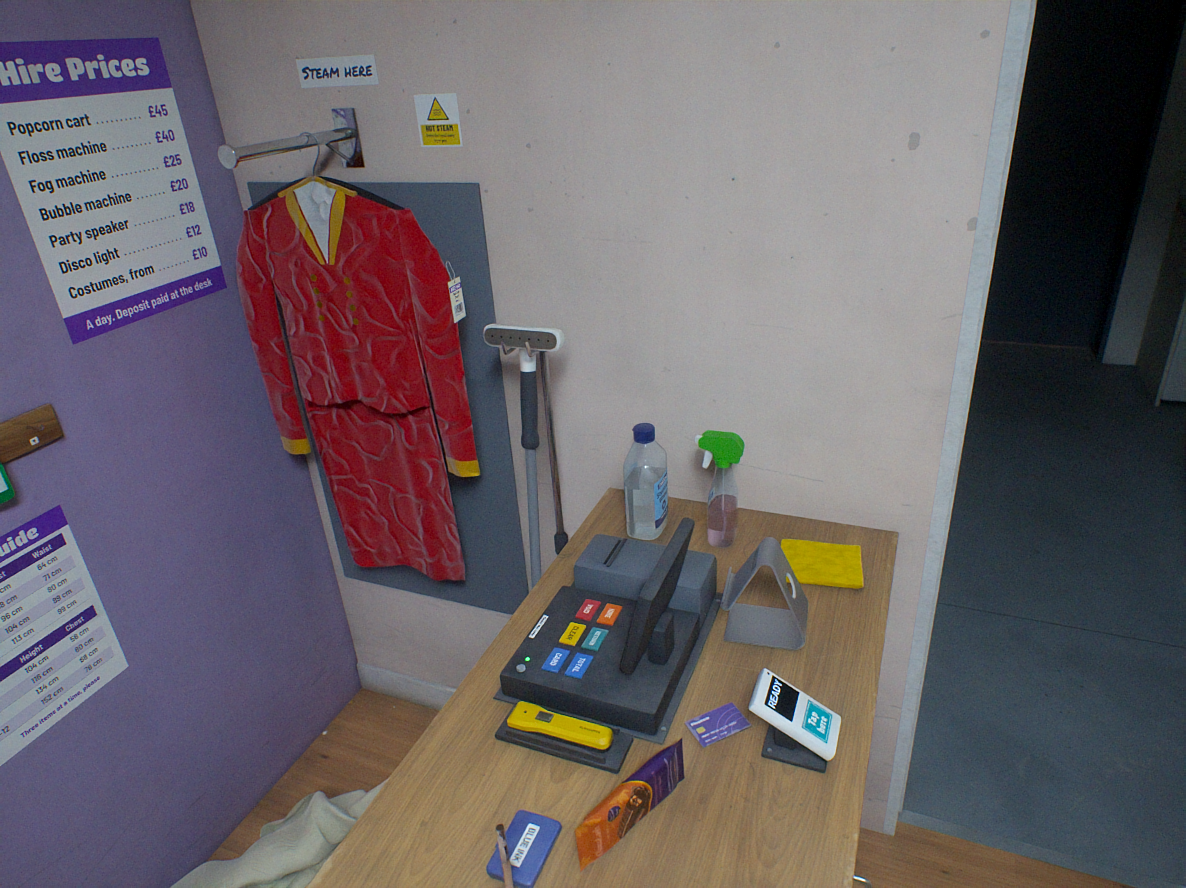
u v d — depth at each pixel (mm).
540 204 1609
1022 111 4363
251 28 1684
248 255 1769
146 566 1782
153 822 1886
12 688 1539
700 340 1607
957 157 1293
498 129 1573
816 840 1019
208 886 1833
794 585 1351
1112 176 4337
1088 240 4512
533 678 1236
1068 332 4759
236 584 2033
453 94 1576
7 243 1433
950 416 1483
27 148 1443
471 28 1504
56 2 1459
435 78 1576
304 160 1780
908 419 1516
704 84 1391
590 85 1467
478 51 1519
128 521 1726
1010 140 1321
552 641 1309
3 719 1530
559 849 1029
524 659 1275
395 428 1891
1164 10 3956
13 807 1570
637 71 1424
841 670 1283
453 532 1976
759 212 1452
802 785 1094
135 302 1677
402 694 2511
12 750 1554
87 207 1558
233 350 1932
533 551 1691
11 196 1429
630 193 1528
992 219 1313
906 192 1345
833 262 1441
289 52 1674
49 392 1535
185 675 1919
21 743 1569
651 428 1576
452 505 1913
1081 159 4357
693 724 1200
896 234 1380
